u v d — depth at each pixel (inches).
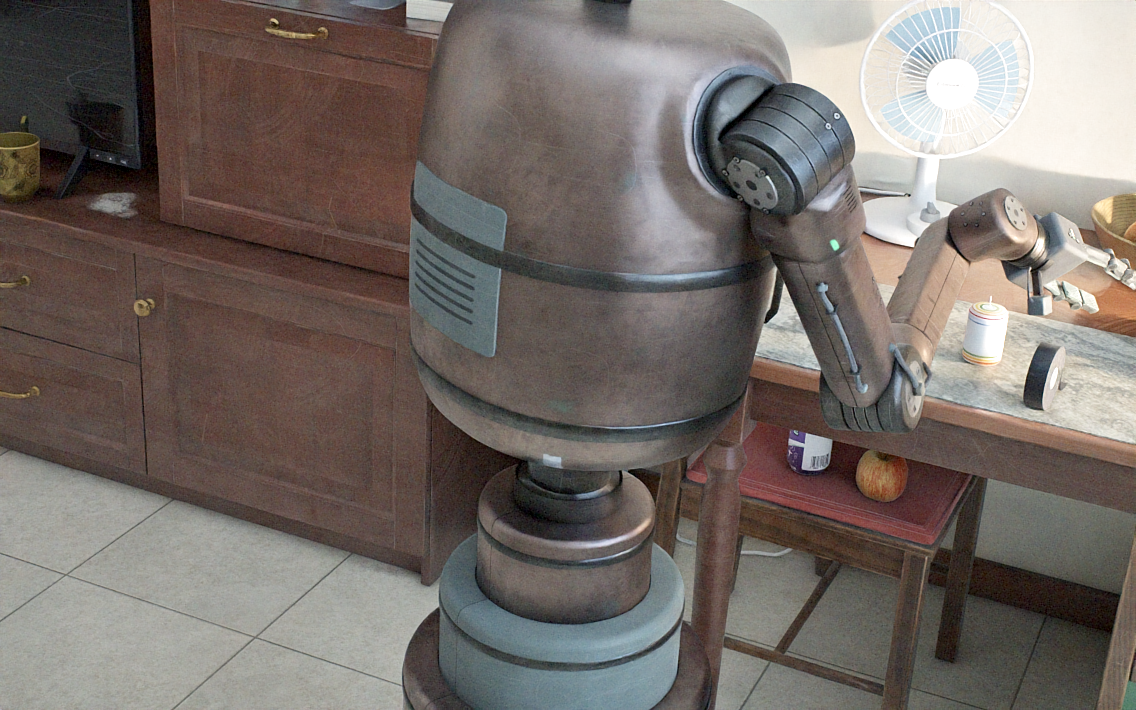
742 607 120.09
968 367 88.94
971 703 111.34
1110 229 103.63
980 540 122.11
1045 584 120.65
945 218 84.82
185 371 121.30
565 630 76.14
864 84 113.49
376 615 116.46
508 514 76.79
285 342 116.49
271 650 112.04
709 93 64.59
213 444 122.60
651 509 78.23
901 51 111.66
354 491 118.88
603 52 63.86
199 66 115.40
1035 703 111.76
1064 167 110.02
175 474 125.17
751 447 103.61
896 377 72.62
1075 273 102.48
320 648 112.57
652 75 63.89
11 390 129.12
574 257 65.61
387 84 109.85
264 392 118.85
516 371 68.18
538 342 67.27
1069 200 110.66
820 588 110.16
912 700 111.25
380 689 108.90
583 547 75.19
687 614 118.87
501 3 67.04
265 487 121.98
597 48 63.93
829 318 68.72
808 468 100.07
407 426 114.67
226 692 107.65
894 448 88.67
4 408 130.53
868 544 97.37
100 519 125.68
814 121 63.16
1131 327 95.36
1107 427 83.46
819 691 111.54
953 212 84.13
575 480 76.15
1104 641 118.92
